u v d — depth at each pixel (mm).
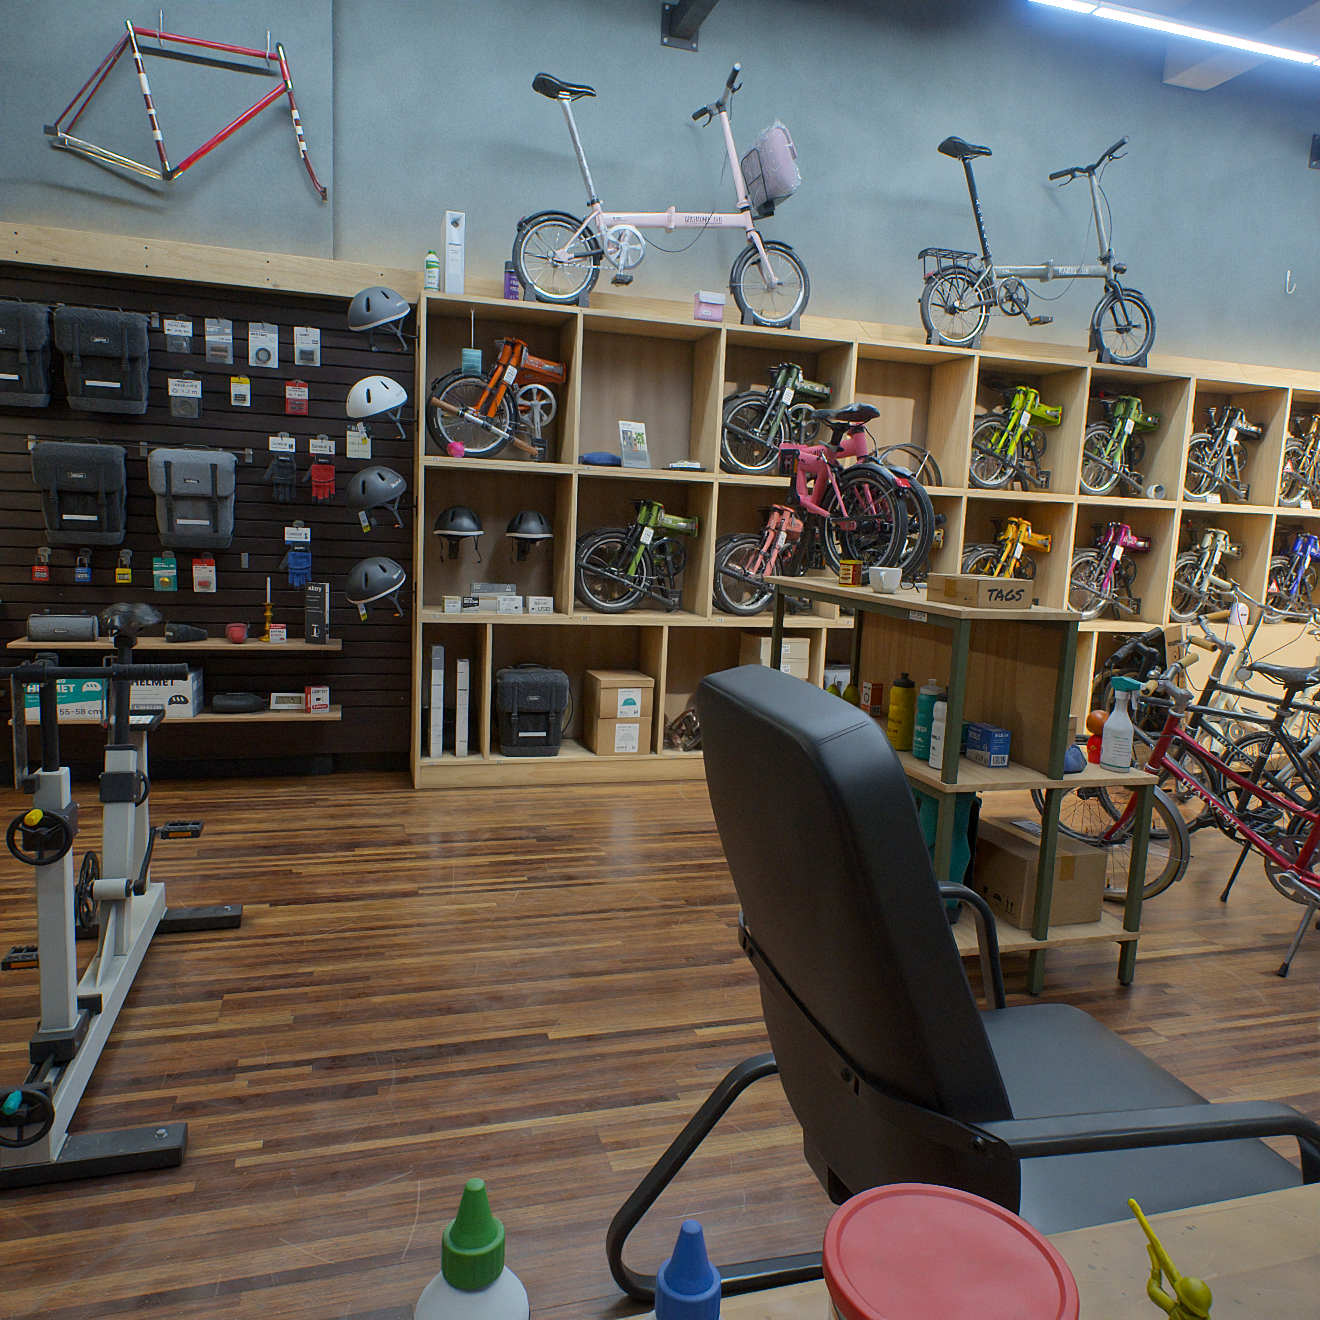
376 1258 1684
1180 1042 2533
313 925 2990
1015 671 2839
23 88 3958
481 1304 366
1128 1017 2652
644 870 3582
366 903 3173
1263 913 3447
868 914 979
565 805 4334
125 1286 1602
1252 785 3069
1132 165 5536
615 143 4718
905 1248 426
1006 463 5192
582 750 4817
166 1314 1551
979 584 2571
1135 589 5738
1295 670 3348
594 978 2731
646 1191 1587
